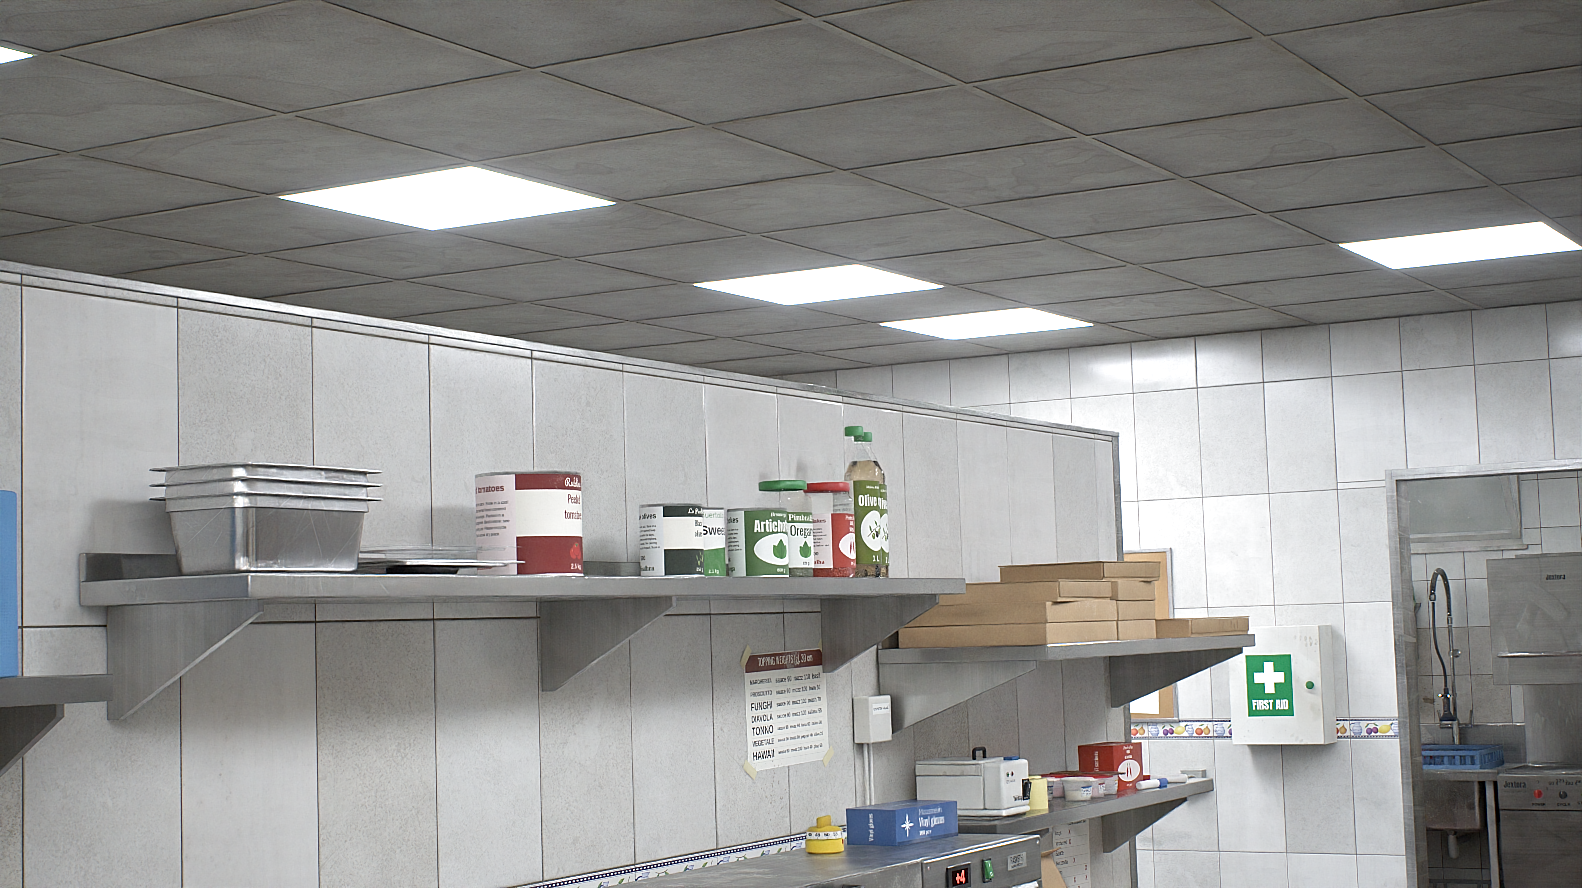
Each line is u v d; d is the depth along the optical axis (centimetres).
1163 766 862.1
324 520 289.7
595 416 380.3
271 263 635.3
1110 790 508.7
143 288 293.9
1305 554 840.0
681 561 361.4
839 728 444.5
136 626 282.3
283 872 309.2
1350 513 832.7
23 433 276.1
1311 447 841.3
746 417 422.4
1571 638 1111.4
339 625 322.3
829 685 442.3
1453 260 697.5
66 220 562.5
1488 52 437.8
